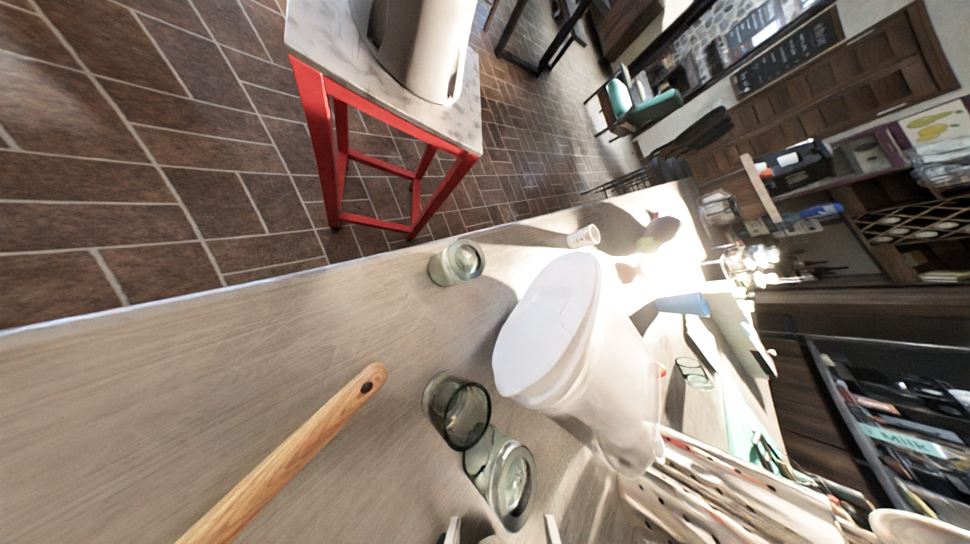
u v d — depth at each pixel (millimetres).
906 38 3136
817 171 1771
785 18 6210
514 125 2151
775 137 3654
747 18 6481
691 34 7094
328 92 428
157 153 809
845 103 3344
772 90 3596
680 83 7371
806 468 1932
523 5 1952
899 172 3227
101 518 142
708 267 1271
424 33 420
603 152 3524
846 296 3246
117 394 148
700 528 303
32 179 710
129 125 804
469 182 1582
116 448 146
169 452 151
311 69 395
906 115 3042
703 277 1140
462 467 234
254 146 933
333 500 179
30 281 669
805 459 1973
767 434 834
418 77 467
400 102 462
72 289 684
